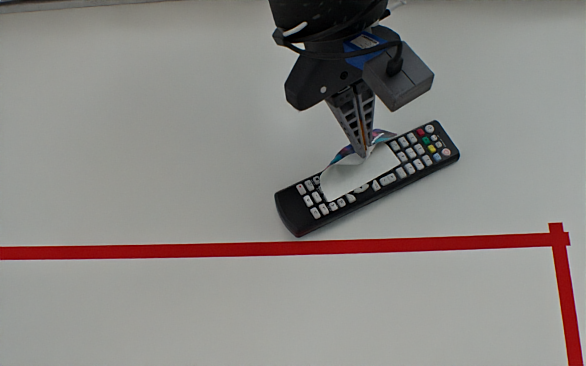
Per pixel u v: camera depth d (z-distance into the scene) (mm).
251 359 829
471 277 857
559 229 875
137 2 1025
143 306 858
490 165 912
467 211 889
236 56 987
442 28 993
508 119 936
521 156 915
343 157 887
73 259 883
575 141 920
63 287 870
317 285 861
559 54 971
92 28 1015
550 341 823
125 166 930
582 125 929
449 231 880
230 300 857
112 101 967
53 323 853
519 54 973
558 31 986
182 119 953
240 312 851
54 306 861
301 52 707
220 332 843
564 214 882
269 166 922
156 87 973
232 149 933
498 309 840
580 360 812
